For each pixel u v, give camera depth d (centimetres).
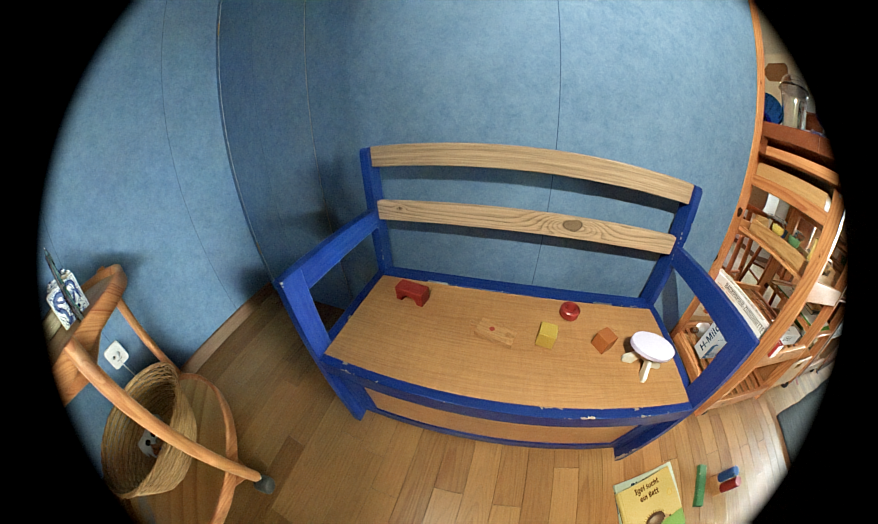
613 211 41.6
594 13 20.9
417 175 50.3
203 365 55.2
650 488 22.8
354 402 47.7
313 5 29.2
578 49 26.7
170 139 35.9
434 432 48.9
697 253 37.4
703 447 24.4
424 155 41.7
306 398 54.4
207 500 14.0
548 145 39.2
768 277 30.4
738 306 30.3
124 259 26.8
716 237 33.0
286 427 45.3
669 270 36.8
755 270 87.9
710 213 31.4
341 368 34.2
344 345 38.7
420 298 46.0
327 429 47.3
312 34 34.3
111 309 10.5
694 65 17.2
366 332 41.6
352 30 33.3
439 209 47.2
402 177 51.4
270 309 86.4
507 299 48.7
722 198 28.1
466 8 27.4
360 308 47.2
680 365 27.2
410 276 56.8
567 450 40.5
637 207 39.0
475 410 29.2
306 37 34.8
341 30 33.5
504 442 41.2
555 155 35.2
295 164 56.8
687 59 17.3
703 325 49.7
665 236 34.7
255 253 85.5
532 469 38.2
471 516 30.0
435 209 47.4
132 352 26.6
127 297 27.6
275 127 51.3
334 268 75.4
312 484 33.4
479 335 40.0
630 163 35.1
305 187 60.3
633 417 22.6
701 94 19.9
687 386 23.1
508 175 45.0
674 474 23.3
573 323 41.2
